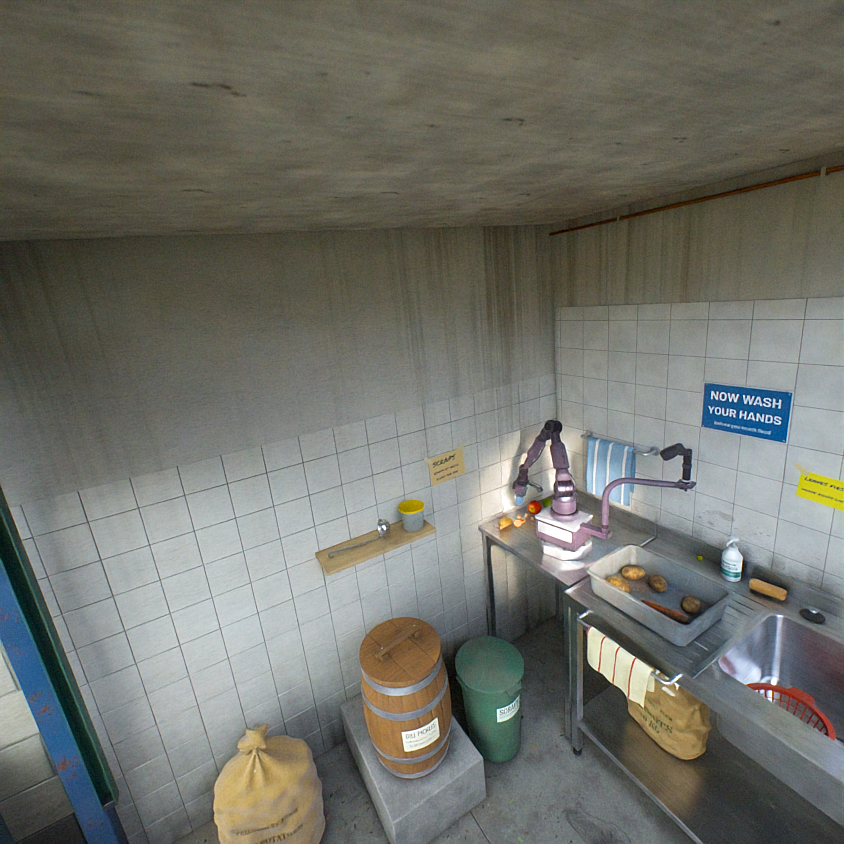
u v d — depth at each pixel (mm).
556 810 1821
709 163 1265
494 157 971
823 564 1547
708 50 589
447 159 948
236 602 1800
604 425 2243
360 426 1932
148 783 1757
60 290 1345
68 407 1408
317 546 1935
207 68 500
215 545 1716
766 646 1597
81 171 779
